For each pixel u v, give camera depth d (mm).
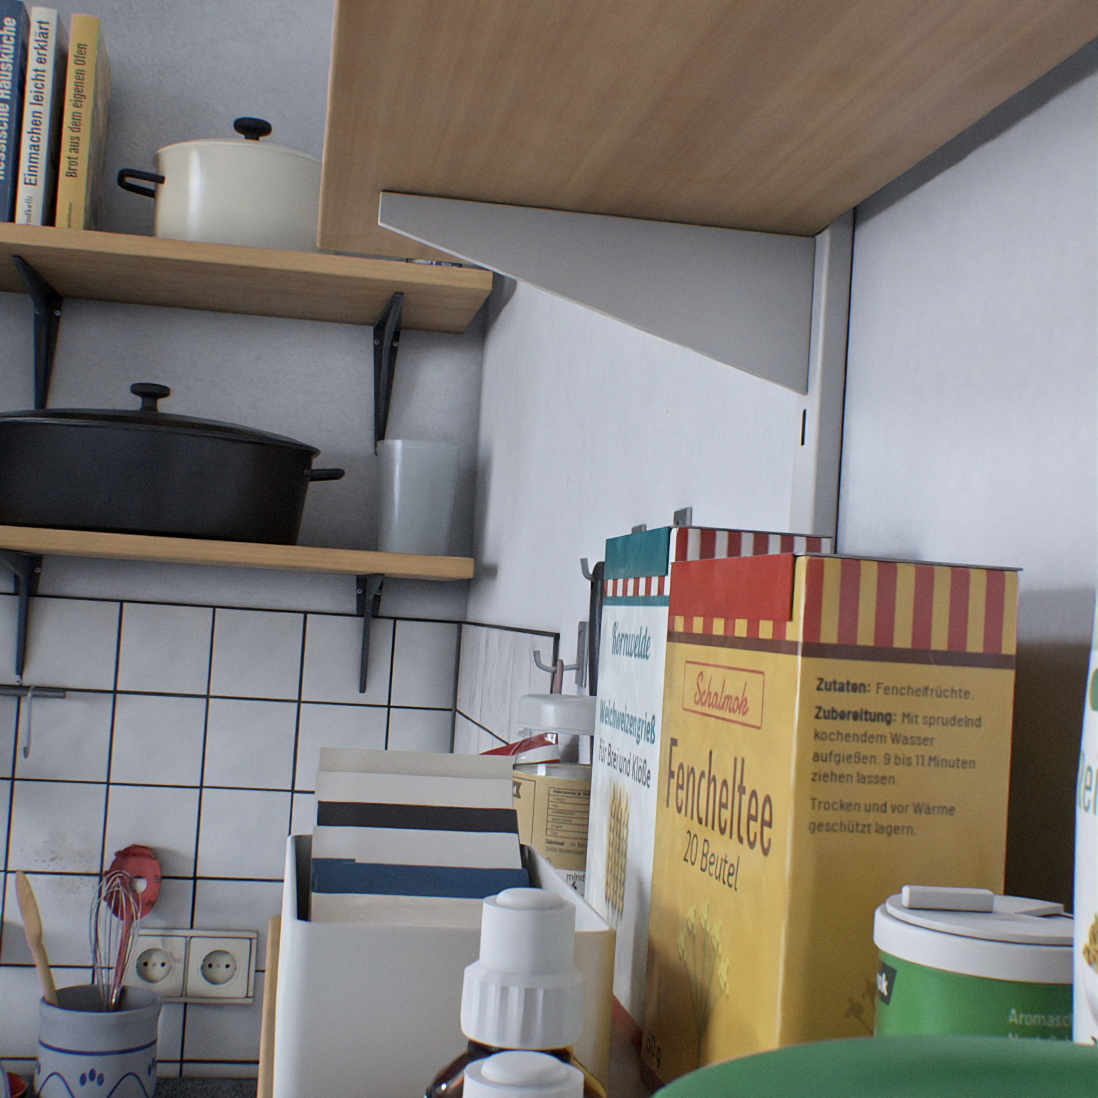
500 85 456
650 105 465
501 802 538
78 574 1745
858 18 390
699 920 418
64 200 1559
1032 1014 287
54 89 1579
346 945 383
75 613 1738
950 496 494
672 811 451
